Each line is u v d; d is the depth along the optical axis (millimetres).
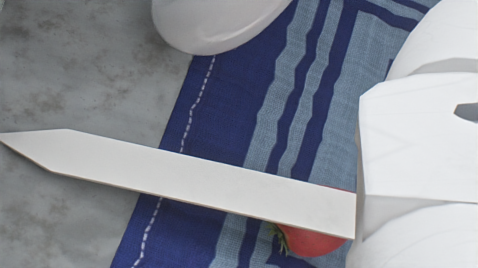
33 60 321
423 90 55
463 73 58
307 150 342
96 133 318
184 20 288
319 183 338
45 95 317
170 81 336
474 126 51
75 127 316
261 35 355
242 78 345
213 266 311
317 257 326
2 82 314
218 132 332
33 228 298
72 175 299
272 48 355
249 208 301
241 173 308
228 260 314
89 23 334
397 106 53
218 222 318
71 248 299
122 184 300
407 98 54
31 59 321
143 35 340
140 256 304
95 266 299
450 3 74
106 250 303
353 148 349
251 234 321
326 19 369
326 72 359
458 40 64
